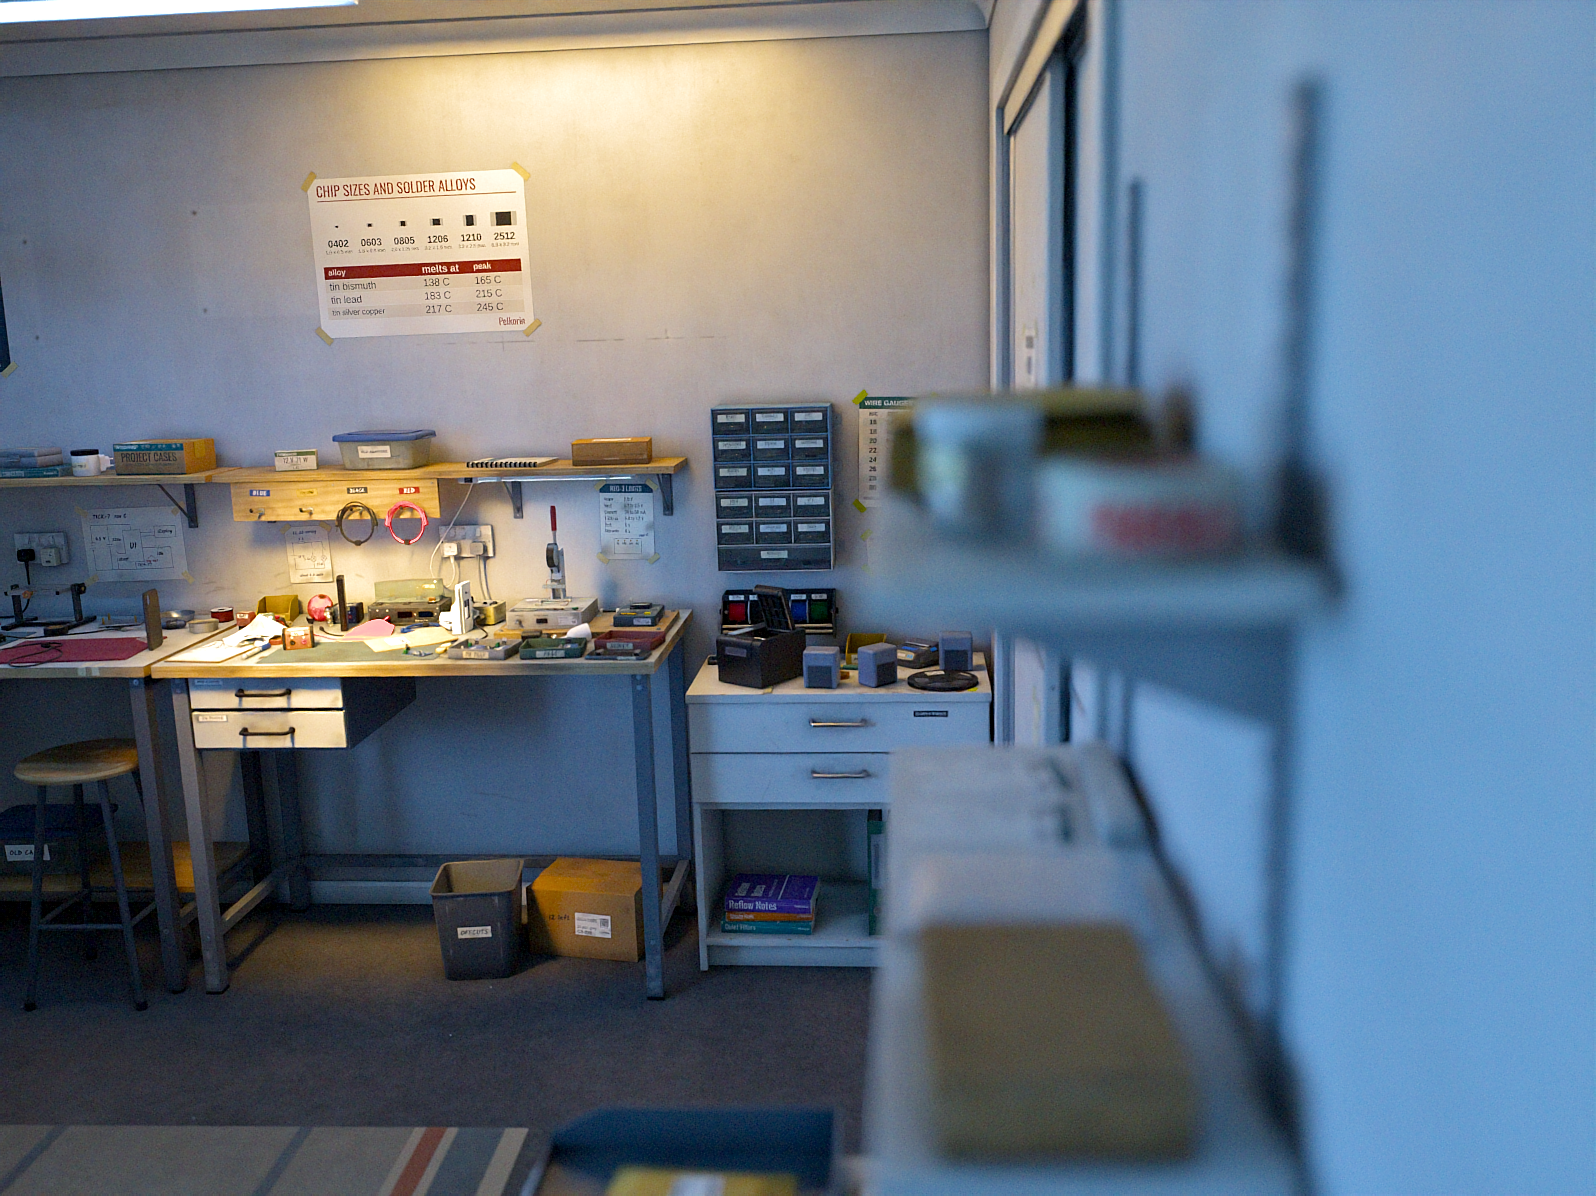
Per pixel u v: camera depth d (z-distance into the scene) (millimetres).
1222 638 770
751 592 3897
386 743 4080
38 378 3956
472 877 3805
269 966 3778
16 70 3785
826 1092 3083
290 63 3730
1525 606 478
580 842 4088
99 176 3831
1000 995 836
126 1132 3005
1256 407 847
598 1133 1592
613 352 3805
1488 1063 514
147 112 3787
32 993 3565
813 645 3916
